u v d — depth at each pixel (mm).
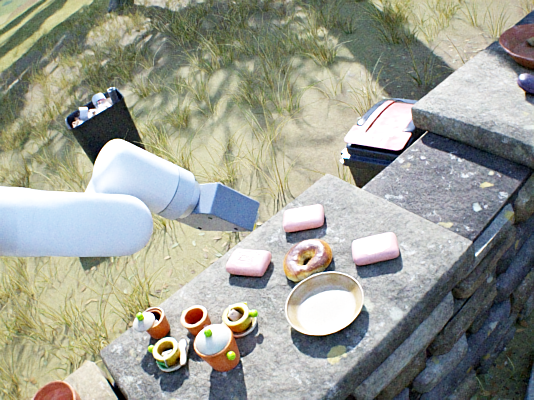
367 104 2801
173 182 671
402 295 883
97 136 2808
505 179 1123
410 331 873
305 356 850
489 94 1284
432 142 1323
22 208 519
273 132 2825
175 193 674
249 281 1034
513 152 1133
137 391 893
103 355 991
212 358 828
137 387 901
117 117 2818
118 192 636
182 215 710
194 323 975
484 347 1271
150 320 956
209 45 4206
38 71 6144
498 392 1337
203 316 942
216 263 1108
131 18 6727
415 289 883
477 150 1237
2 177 3846
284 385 817
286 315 902
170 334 985
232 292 1025
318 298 938
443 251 929
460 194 1137
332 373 806
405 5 3610
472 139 1228
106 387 929
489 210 1067
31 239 520
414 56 3161
